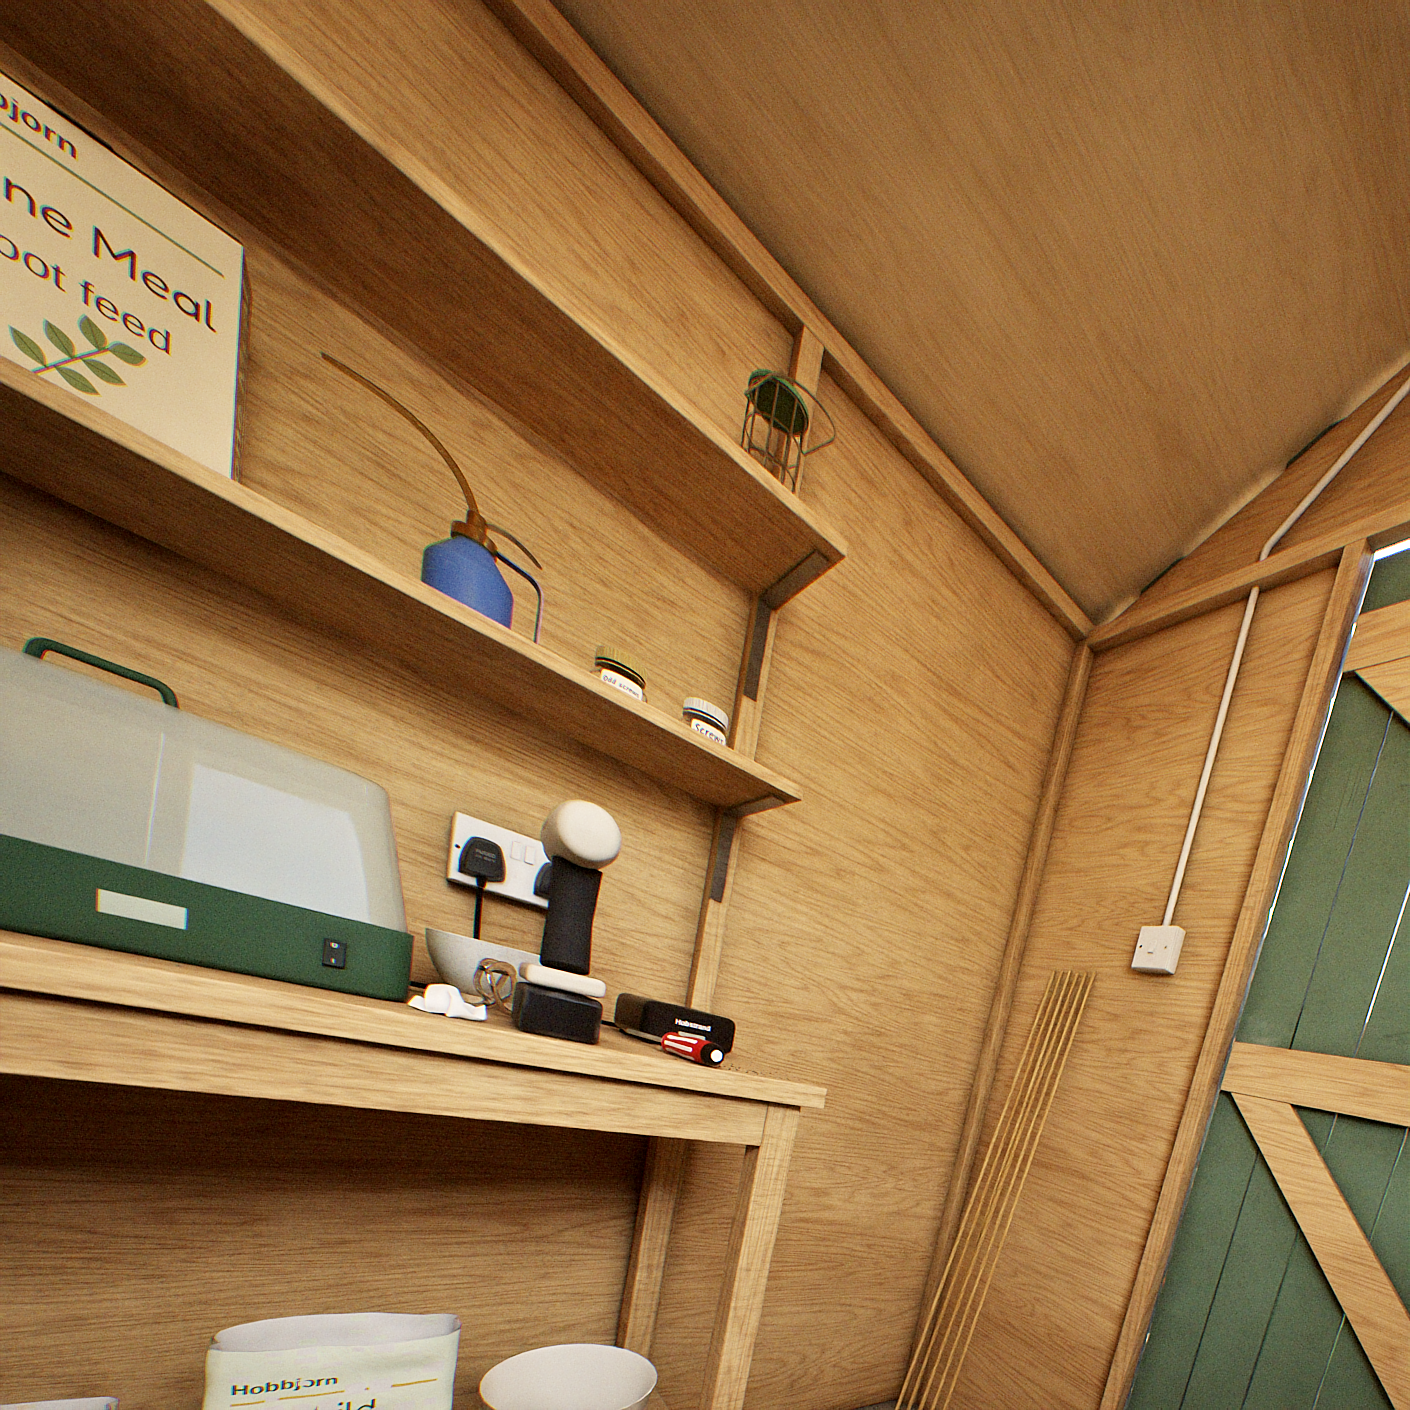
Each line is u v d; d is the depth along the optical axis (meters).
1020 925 1.541
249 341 0.616
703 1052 0.697
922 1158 1.573
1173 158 0.845
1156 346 1.019
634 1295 1.106
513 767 0.885
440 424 0.761
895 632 1.187
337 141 0.542
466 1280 1.007
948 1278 1.689
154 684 0.525
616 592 0.908
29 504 0.608
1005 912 1.542
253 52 0.498
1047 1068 1.493
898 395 1.061
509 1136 0.995
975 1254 1.464
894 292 0.948
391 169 0.552
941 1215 1.669
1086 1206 1.389
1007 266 0.929
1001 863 1.495
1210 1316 1.179
